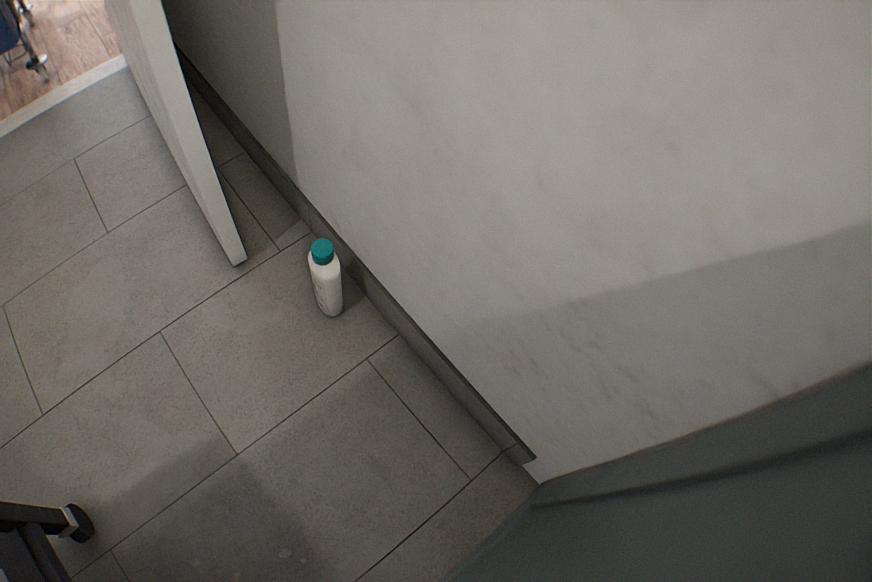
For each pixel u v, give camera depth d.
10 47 1.030
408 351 0.920
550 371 0.573
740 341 0.319
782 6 0.179
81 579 0.630
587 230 0.389
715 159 0.261
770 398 0.320
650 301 0.376
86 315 0.846
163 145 1.065
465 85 0.400
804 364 0.280
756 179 0.246
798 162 0.219
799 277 0.254
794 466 0.222
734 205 0.267
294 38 0.588
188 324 0.876
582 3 0.267
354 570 0.727
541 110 0.351
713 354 0.348
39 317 0.825
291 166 0.900
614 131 0.310
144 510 0.709
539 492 0.686
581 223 0.390
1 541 0.464
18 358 0.779
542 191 0.405
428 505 0.795
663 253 0.337
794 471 0.218
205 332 0.875
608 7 0.256
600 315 0.438
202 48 0.944
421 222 0.614
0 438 0.703
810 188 0.220
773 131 0.221
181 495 0.734
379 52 0.465
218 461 0.773
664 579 0.239
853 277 0.223
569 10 0.278
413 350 0.920
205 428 0.794
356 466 0.808
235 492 0.754
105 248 0.919
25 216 0.921
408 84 0.461
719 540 0.227
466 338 0.714
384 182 0.630
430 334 0.824
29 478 0.685
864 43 0.157
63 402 0.762
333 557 0.732
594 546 0.367
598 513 0.432
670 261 0.336
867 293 0.219
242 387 0.839
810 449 0.215
